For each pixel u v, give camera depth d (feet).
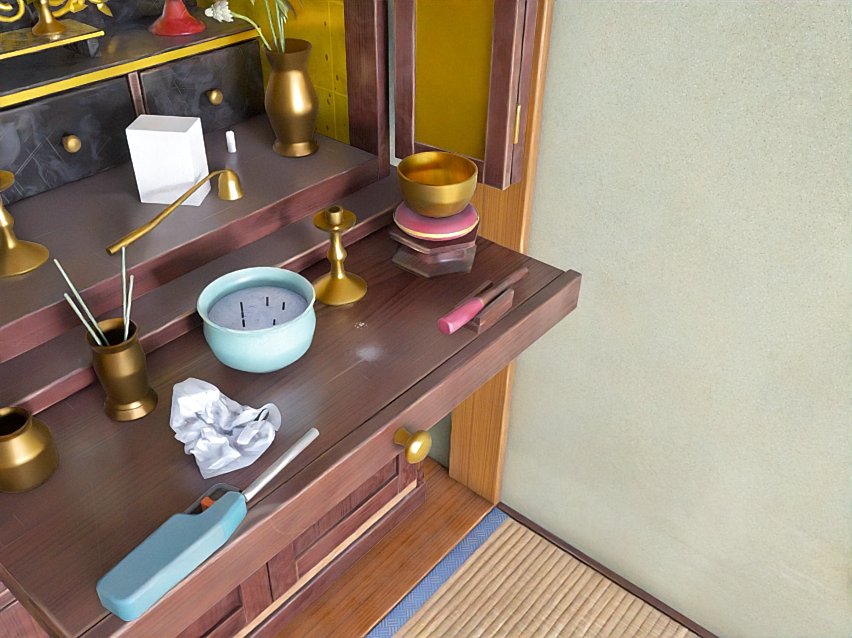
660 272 3.350
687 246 3.211
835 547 3.397
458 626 4.152
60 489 2.183
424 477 4.977
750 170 2.900
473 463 4.758
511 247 3.770
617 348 3.692
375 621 4.151
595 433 4.040
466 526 4.668
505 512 5.059
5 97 2.869
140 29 3.516
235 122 3.724
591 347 3.795
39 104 2.979
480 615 4.207
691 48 2.840
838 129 2.642
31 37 3.045
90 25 3.478
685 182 3.090
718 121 2.895
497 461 4.594
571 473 4.299
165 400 2.486
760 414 3.343
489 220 3.785
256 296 2.648
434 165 3.121
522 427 4.394
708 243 3.143
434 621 4.174
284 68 3.236
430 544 4.558
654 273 3.372
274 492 2.184
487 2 2.862
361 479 2.418
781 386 3.217
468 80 3.068
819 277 2.911
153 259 2.768
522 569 4.447
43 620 1.942
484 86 3.040
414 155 3.068
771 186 2.875
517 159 3.201
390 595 4.280
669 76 2.940
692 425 3.607
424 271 3.063
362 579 4.359
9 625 2.683
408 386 2.558
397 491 4.509
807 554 3.510
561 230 3.595
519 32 2.859
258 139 3.612
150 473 2.236
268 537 2.152
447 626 4.151
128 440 2.341
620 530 4.247
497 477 4.668
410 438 2.417
